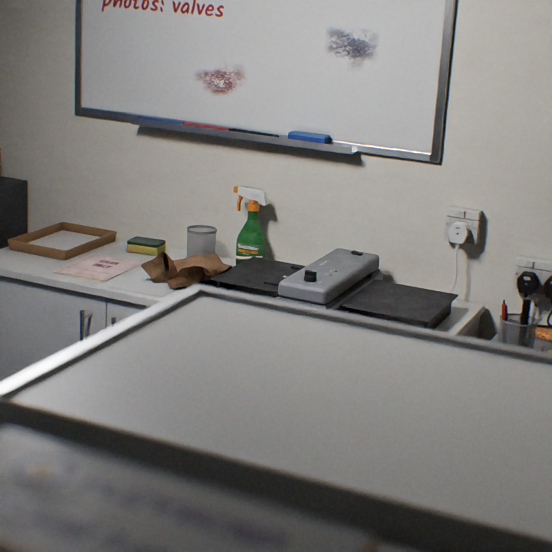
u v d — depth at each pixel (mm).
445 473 778
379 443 819
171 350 976
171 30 3104
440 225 2927
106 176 3315
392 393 912
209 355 970
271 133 3046
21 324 2996
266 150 3082
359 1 2866
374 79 2897
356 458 793
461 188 2881
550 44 2707
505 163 2819
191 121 3142
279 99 3019
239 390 899
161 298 2801
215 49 3063
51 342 2969
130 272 2998
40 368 906
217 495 382
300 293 2649
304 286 2645
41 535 350
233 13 3016
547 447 829
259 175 3108
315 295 2634
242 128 3080
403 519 648
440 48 2808
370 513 656
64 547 344
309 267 2792
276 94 3019
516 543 623
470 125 2833
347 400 893
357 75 2914
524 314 2559
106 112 3246
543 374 974
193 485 387
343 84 2935
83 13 3207
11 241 3123
